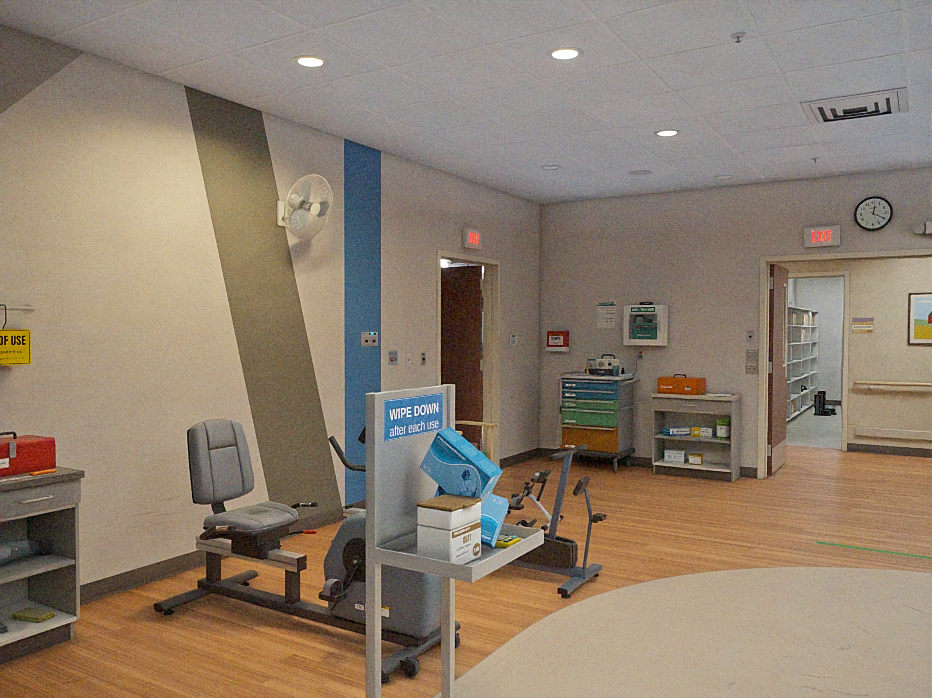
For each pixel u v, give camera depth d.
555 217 8.438
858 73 4.194
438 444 1.839
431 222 6.658
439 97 4.645
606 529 5.443
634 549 4.946
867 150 5.976
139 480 4.212
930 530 5.439
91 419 3.963
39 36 3.690
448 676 2.060
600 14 3.421
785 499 6.430
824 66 4.081
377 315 6.021
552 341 8.353
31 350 3.691
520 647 3.410
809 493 6.671
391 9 3.370
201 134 4.533
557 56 3.937
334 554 3.454
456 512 1.697
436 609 3.242
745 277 7.376
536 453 8.542
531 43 3.769
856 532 5.379
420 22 3.515
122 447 4.119
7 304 3.590
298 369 5.269
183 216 4.433
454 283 7.909
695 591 4.150
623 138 5.623
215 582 3.968
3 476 3.281
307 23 3.530
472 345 7.808
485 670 3.179
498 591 4.143
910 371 8.671
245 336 4.853
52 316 3.777
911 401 8.672
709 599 4.027
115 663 3.237
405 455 1.879
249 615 3.785
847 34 3.644
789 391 11.772
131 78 4.130
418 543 1.734
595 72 4.189
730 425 7.463
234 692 2.981
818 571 4.501
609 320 8.125
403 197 6.296
